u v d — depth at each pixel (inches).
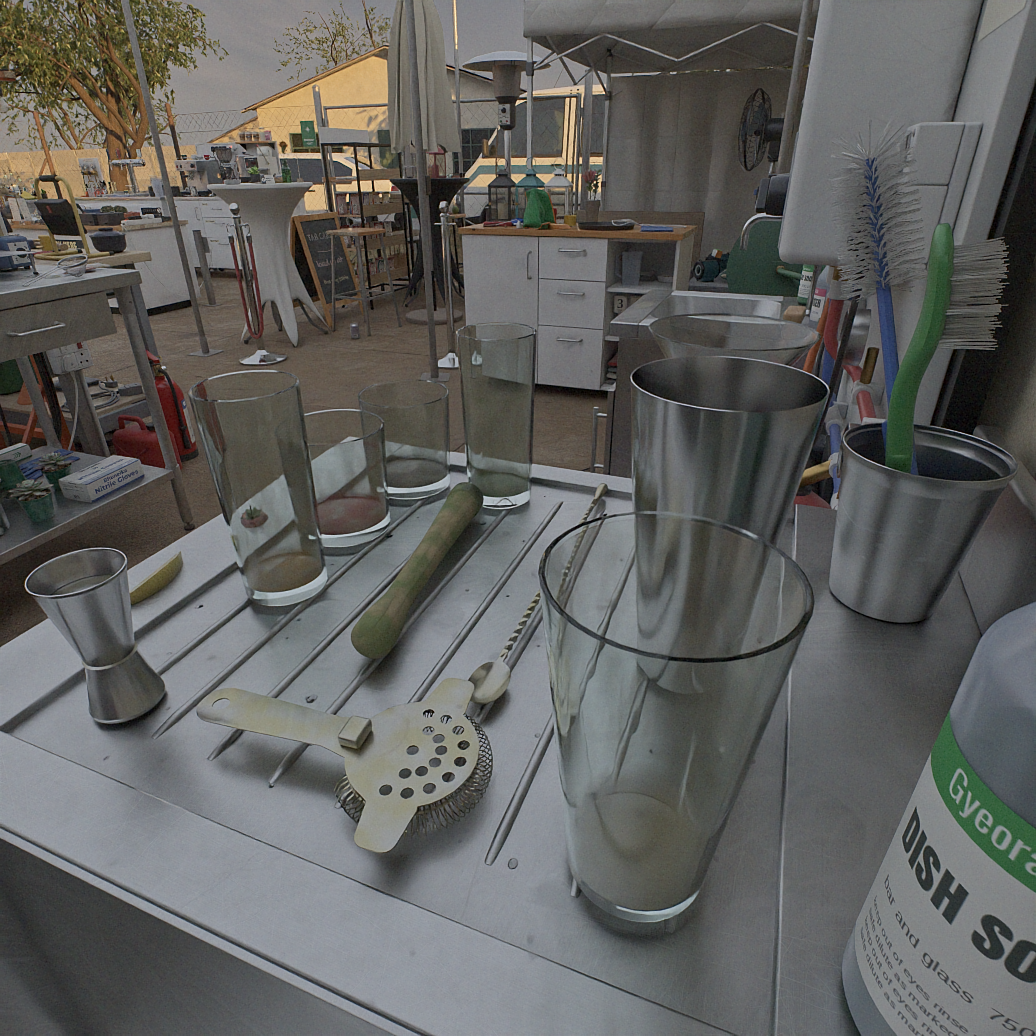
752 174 220.54
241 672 15.66
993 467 15.86
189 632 17.03
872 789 12.29
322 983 9.46
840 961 9.62
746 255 80.48
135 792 12.36
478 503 21.69
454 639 16.71
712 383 14.17
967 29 22.13
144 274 226.55
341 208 227.84
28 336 67.84
